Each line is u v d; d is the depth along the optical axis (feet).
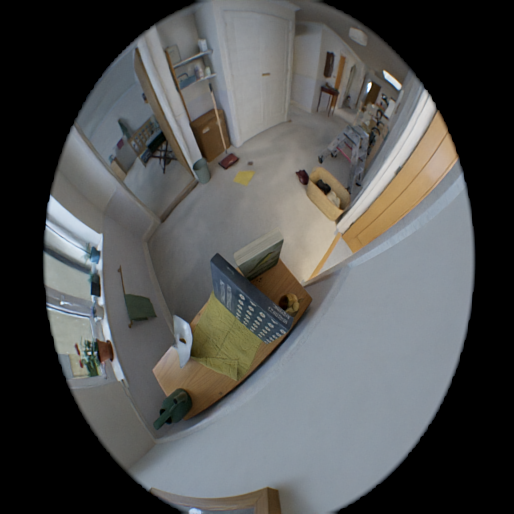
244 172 5.333
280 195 4.952
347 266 1.140
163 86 1.350
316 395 0.431
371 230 2.909
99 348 0.644
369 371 0.274
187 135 3.543
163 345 2.758
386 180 1.740
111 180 1.791
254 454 0.290
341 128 6.715
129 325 1.871
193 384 1.270
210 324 1.477
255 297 0.963
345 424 0.187
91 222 1.269
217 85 3.034
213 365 1.316
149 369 1.747
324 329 0.875
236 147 5.894
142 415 0.737
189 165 4.725
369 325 0.445
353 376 0.334
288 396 0.589
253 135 6.051
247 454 0.303
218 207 4.972
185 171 5.807
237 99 3.729
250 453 0.305
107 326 1.125
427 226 0.210
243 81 3.086
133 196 3.103
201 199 5.154
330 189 4.449
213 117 3.960
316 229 4.536
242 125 5.074
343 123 7.075
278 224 4.645
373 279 0.632
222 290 1.220
